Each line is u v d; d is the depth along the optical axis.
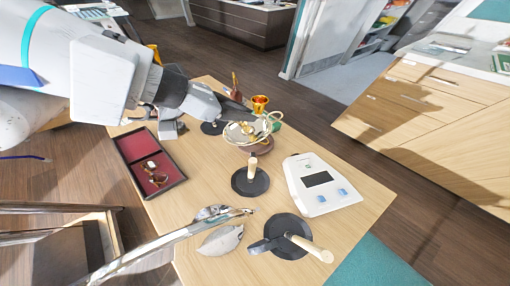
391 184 1.183
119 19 1.924
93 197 1.095
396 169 1.269
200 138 0.582
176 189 0.452
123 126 0.619
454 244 0.934
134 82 0.148
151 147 0.544
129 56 0.123
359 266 0.544
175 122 0.238
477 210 1.065
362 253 0.569
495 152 0.781
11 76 0.113
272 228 0.387
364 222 0.400
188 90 0.198
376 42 2.530
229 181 0.470
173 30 3.683
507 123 0.695
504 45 0.761
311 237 0.373
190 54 2.763
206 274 0.331
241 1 2.503
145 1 3.995
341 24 1.776
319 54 2.028
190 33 3.547
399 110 0.972
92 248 0.748
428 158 1.028
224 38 3.346
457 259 0.887
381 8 1.833
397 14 2.286
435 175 1.066
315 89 2.050
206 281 0.323
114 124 0.161
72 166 1.256
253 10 2.396
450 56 0.735
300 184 0.414
